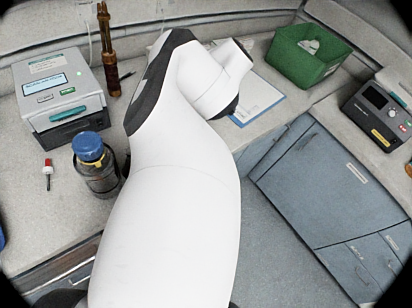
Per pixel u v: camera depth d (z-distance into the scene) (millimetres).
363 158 813
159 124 189
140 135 196
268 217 1520
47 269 546
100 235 596
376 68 1079
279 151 1219
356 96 856
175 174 149
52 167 515
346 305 1226
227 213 146
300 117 1014
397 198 742
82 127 533
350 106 892
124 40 775
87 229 465
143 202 134
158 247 112
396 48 922
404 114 751
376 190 830
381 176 774
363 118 864
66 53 569
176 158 162
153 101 199
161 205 130
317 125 956
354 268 1071
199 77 333
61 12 545
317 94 979
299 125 1037
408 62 897
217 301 110
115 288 100
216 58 401
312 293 1254
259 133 750
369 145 845
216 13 909
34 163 524
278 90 922
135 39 800
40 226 443
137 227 121
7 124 570
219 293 113
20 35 514
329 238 1156
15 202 457
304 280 1298
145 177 152
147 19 739
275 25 1283
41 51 621
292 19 1340
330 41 1085
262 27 1223
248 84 901
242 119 768
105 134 622
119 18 672
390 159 825
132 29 770
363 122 871
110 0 607
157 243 113
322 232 1185
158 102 200
